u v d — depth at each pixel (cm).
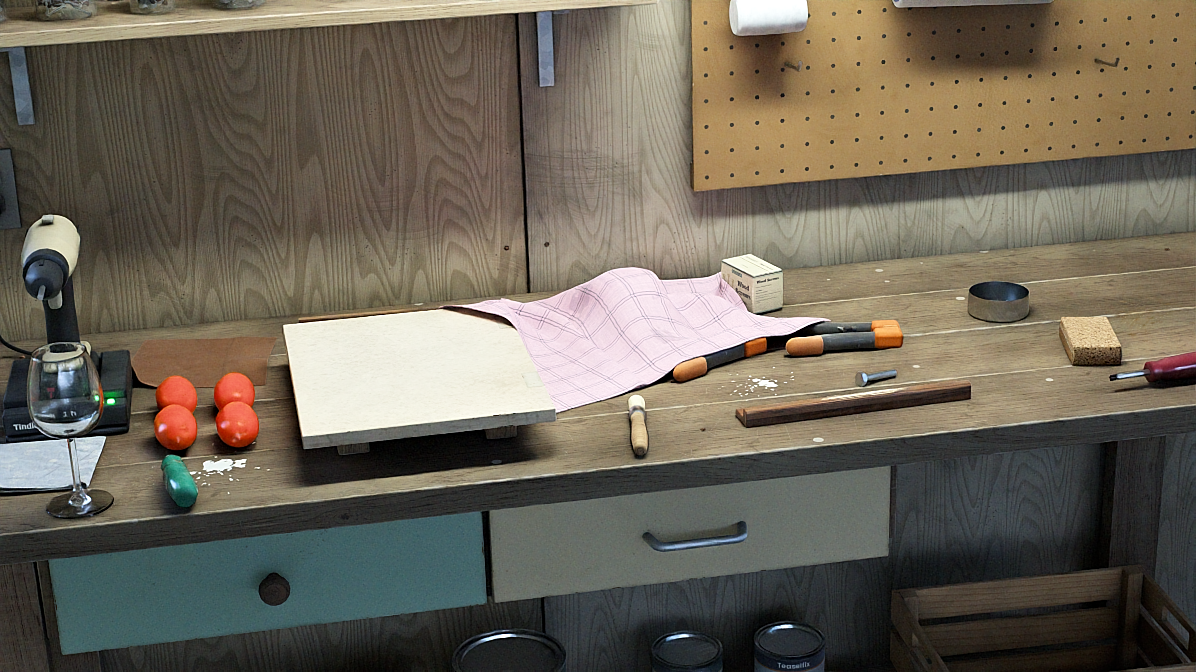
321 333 255.3
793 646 298.7
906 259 295.9
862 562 314.7
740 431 237.1
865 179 291.4
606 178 283.5
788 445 232.8
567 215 284.3
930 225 296.1
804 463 233.2
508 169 280.2
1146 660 300.7
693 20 275.0
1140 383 247.5
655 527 235.5
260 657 299.8
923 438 235.1
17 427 238.9
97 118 266.4
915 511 313.3
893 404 241.9
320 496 223.3
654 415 242.4
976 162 291.1
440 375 240.2
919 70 284.2
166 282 276.3
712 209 288.4
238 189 273.6
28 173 267.2
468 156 278.3
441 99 274.7
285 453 234.9
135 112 267.1
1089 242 300.9
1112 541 316.1
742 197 288.6
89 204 270.3
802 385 250.3
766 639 300.9
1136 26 288.4
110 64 264.2
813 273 291.1
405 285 283.3
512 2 254.2
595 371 255.6
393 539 229.3
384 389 236.5
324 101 271.6
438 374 240.6
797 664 295.2
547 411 229.5
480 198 280.9
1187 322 267.4
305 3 255.4
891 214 294.2
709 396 247.8
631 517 234.4
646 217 286.8
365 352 248.4
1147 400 242.3
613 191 284.4
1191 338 261.7
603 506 233.1
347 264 280.5
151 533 220.1
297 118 271.7
